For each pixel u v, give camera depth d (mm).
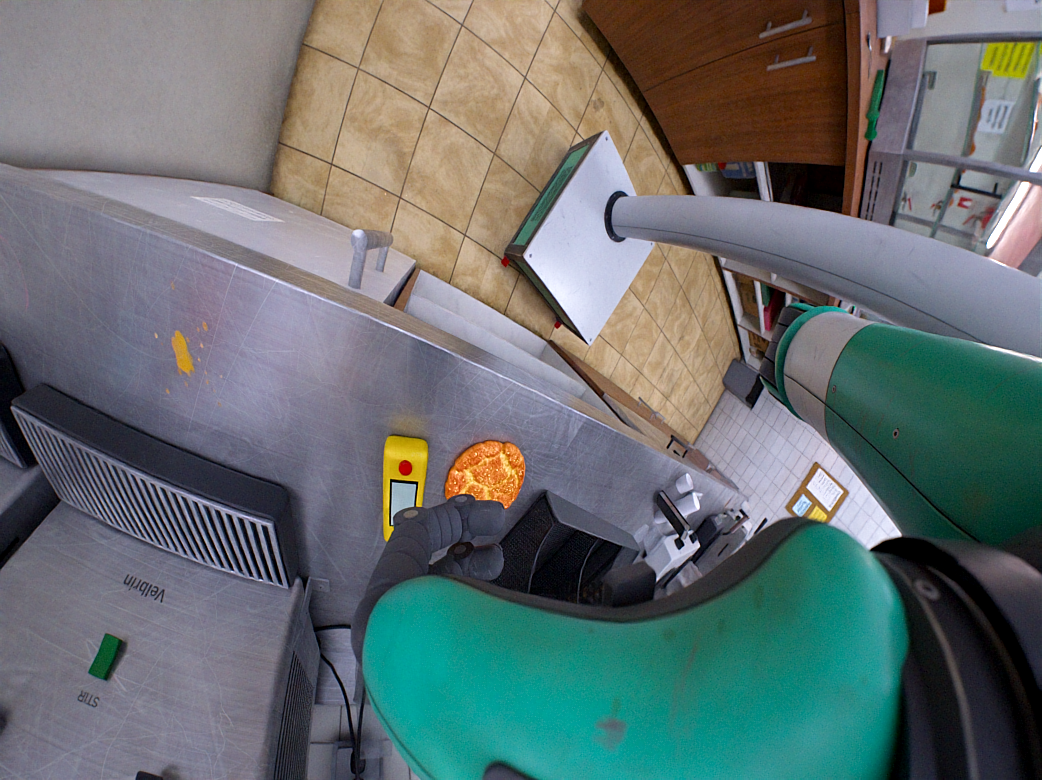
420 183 753
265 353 125
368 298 166
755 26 226
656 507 476
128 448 78
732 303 1485
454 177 778
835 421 65
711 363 1892
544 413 229
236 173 390
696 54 409
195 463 121
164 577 103
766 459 1705
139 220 55
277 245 227
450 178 776
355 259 238
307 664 228
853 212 309
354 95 538
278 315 120
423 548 100
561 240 725
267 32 267
